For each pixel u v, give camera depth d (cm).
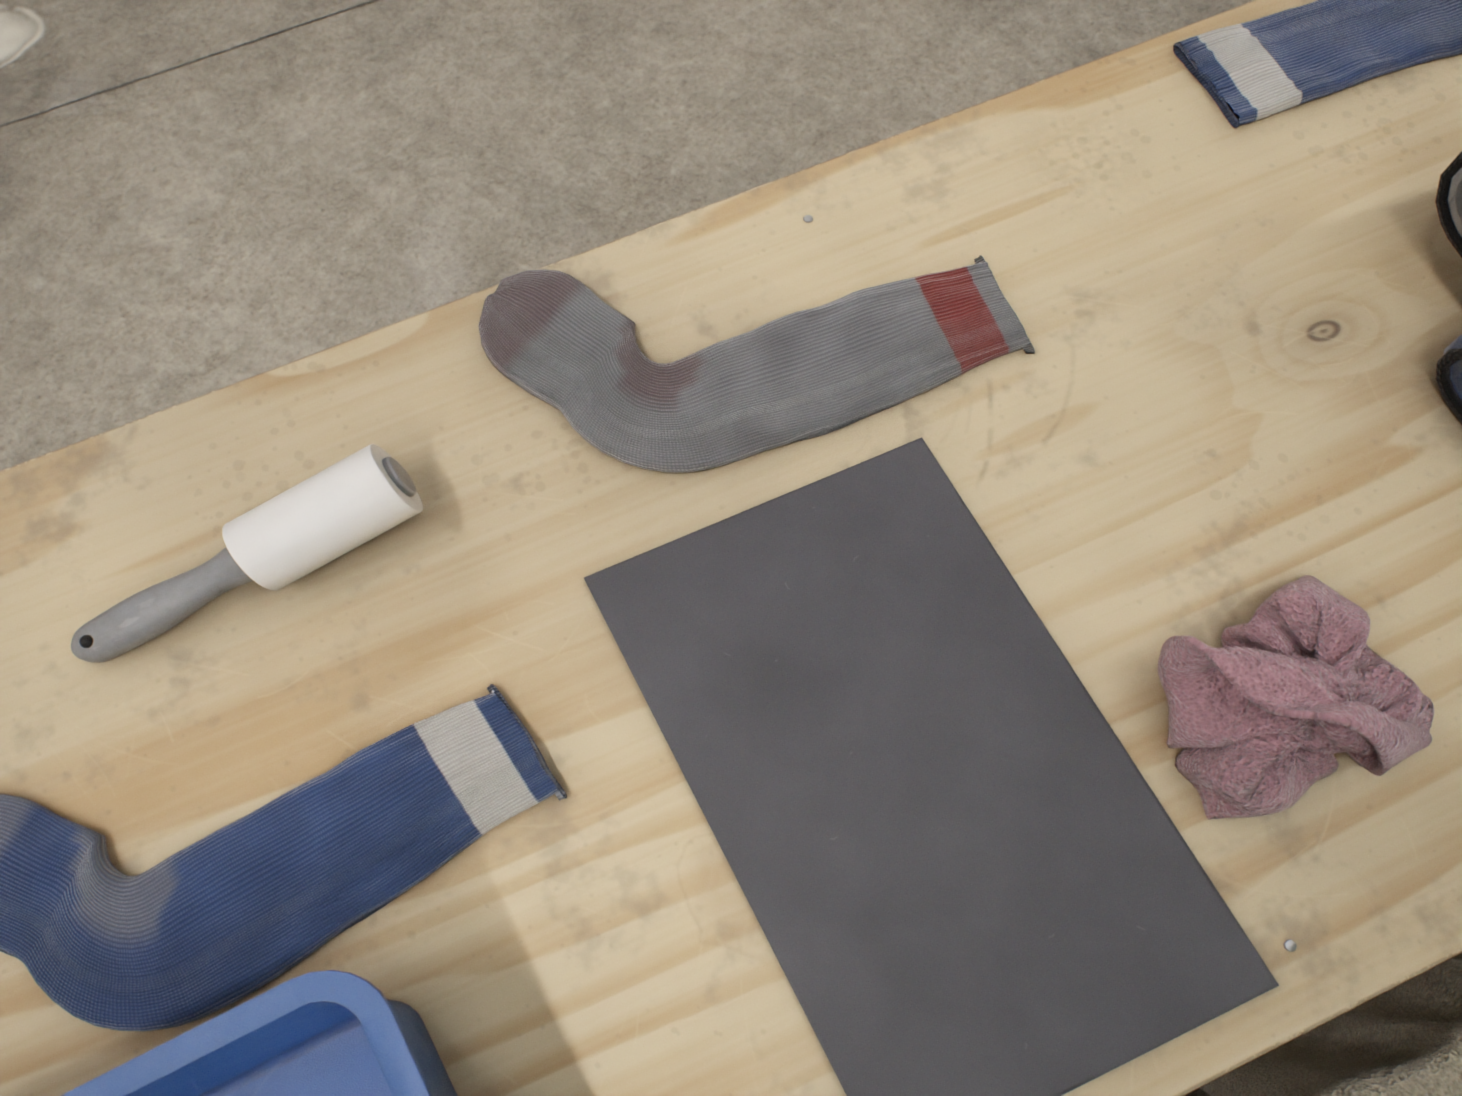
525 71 192.2
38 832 62.4
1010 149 78.5
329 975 50.2
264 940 59.8
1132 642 66.1
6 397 171.8
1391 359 72.3
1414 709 60.0
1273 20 80.7
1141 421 71.1
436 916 61.4
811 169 78.2
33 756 64.8
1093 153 78.3
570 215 181.8
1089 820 62.2
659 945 60.7
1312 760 61.3
